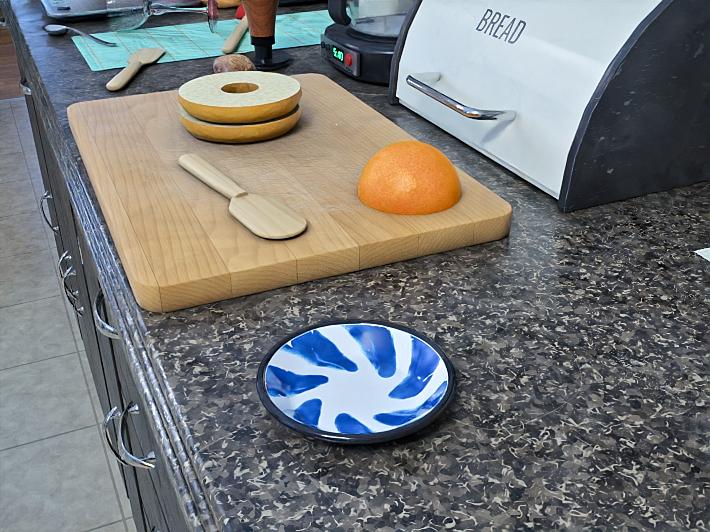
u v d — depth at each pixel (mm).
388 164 555
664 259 534
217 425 392
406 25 785
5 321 2160
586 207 602
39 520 1550
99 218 594
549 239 560
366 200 565
